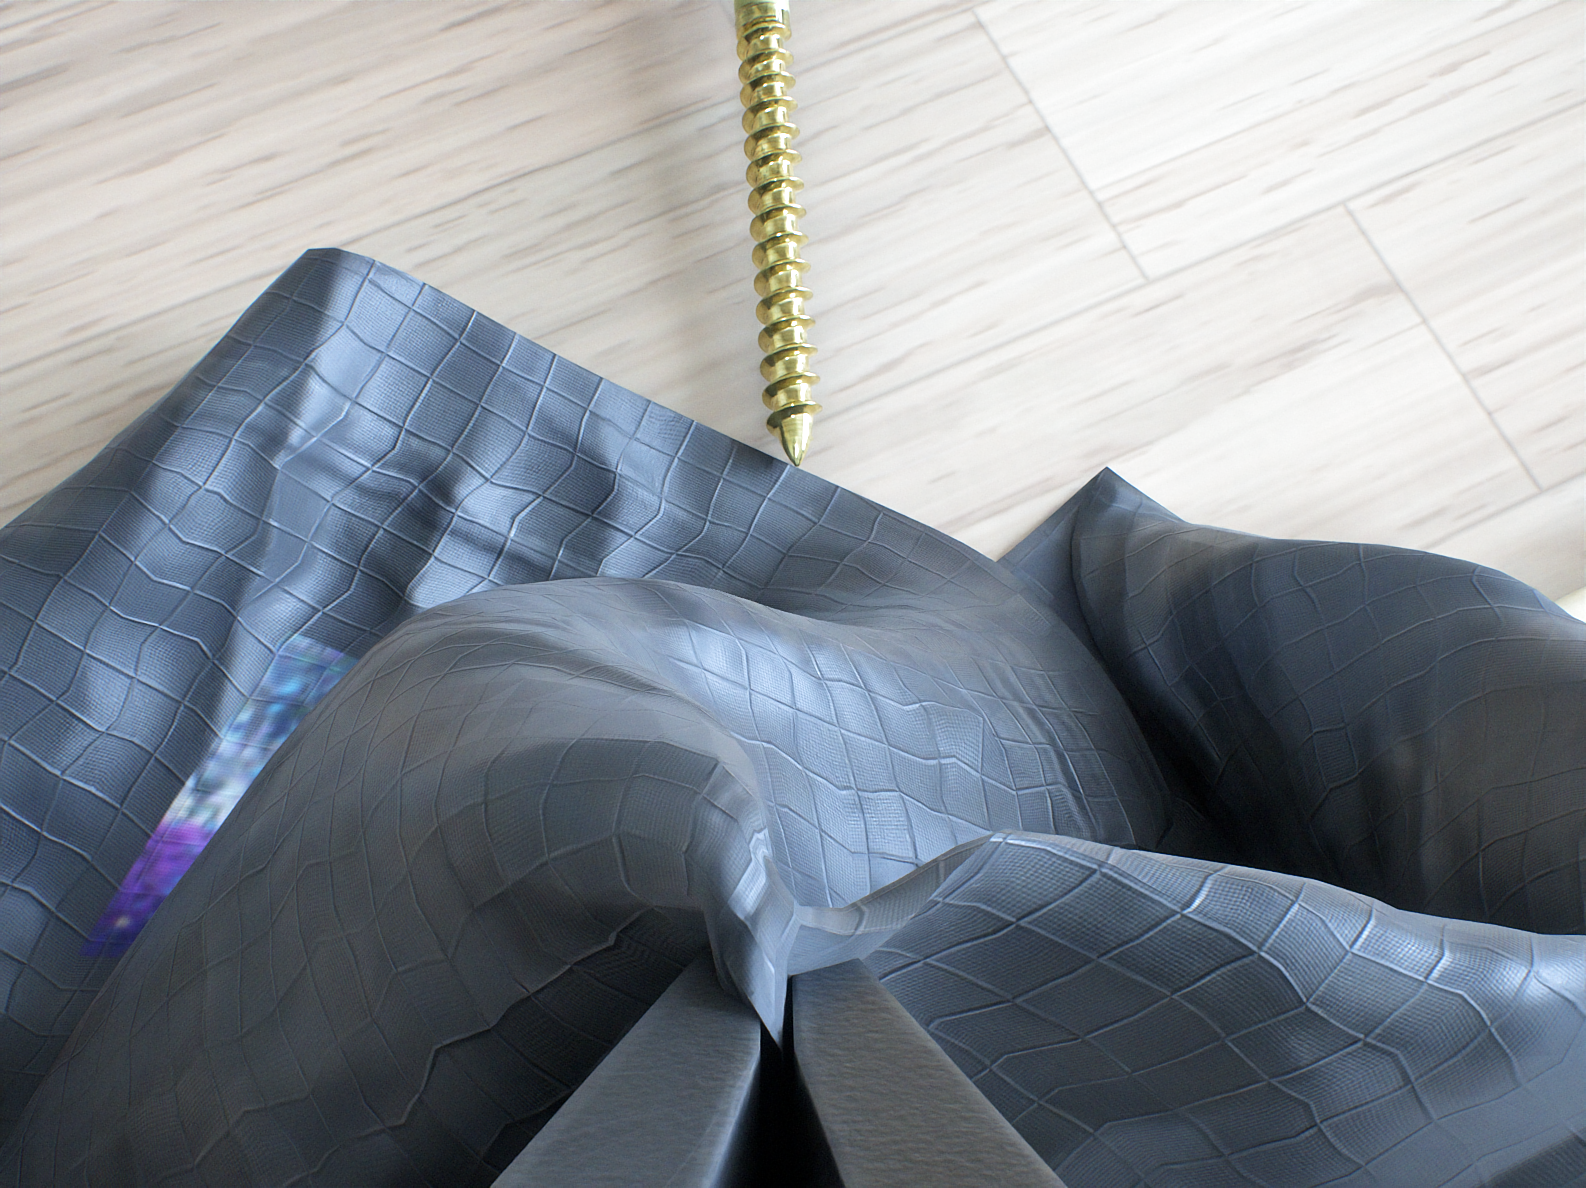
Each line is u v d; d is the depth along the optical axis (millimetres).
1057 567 253
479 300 262
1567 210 279
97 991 224
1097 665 242
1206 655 235
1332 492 262
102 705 232
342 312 245
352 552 244
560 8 278
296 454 241
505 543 248
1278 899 134
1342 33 286
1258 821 235
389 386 246
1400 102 283
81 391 253
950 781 205
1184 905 131
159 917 180
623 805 124
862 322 265
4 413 251
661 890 119
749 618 199
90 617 231
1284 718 226
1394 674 214
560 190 268
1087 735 227
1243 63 283
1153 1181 145
